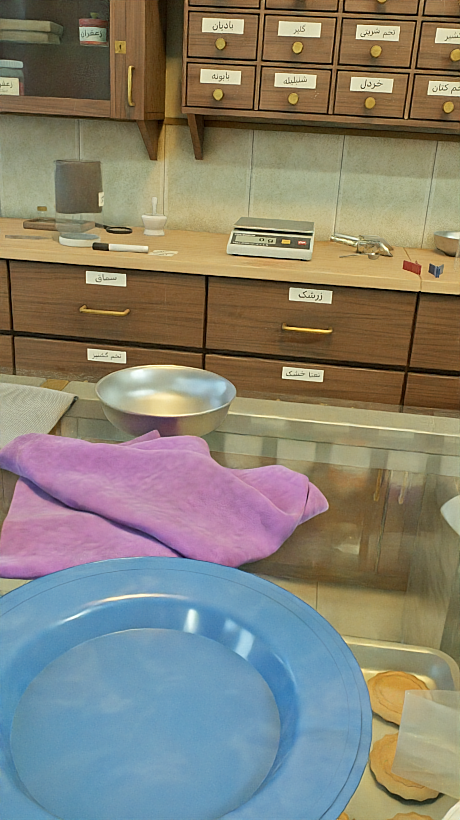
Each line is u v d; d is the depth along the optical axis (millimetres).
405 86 1744
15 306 1822
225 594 396
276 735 328
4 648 349
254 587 399
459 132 1942
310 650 357
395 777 618
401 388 1769
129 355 1831
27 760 309
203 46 1770
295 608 383
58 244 1817
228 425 708
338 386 1788
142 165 2082
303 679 341
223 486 483
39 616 371
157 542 452
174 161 2066
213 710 340
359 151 1992
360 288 1694
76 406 677
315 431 699
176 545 441
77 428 739
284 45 1746
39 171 2127
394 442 692
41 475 514
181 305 1764
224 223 2112
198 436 597
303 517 492
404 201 2025
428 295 1678
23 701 339
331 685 335
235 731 329
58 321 1822
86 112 1807
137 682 354
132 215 2139
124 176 2100
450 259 1917
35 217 2180
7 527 467
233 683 357
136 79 1764
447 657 741
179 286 1748
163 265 1718
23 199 2164
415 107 1758
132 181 2103
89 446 529
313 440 703
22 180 2144
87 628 380
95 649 374
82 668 361
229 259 1754
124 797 295
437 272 1674
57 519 470
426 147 1966
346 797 278
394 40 1711
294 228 1854
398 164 1991
